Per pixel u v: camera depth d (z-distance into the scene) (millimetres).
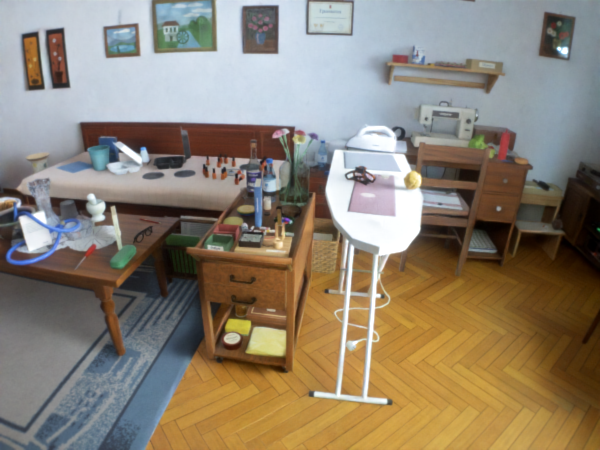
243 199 1897
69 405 1361
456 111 2333
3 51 2944
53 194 2432
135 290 2141
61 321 1838
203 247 1433
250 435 1324
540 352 1697
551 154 2615
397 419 1394
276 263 1261
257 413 1420
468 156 2030
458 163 2254
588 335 1699
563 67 2349
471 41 2407
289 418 1403
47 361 1567
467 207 2287
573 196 2554
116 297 2067
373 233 1011
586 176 2458
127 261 1523
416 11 2391
